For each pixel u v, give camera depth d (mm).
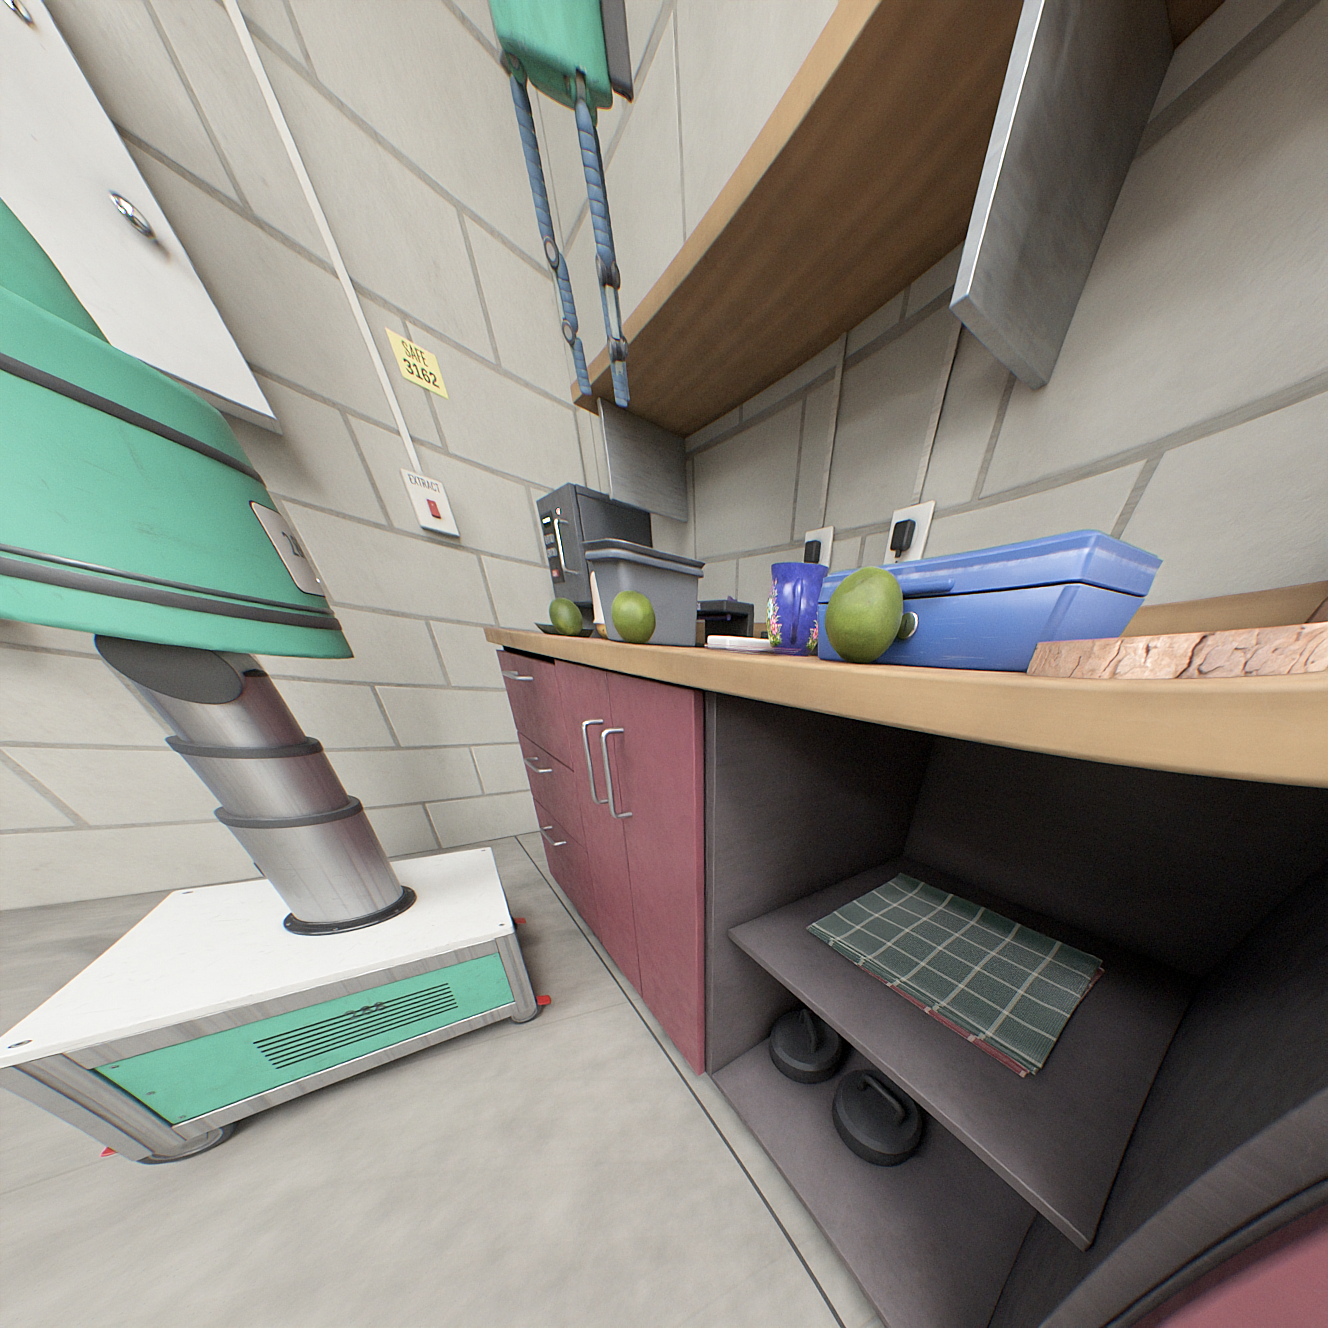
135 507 575
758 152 629
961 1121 429
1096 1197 385
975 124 588
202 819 1494
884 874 901
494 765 1888
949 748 843
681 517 1278
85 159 1076
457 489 1518
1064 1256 419
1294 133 524
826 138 595
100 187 1085
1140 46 536
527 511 1637
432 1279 681
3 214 595
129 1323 681
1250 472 547
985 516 722
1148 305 583
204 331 1155
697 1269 689
